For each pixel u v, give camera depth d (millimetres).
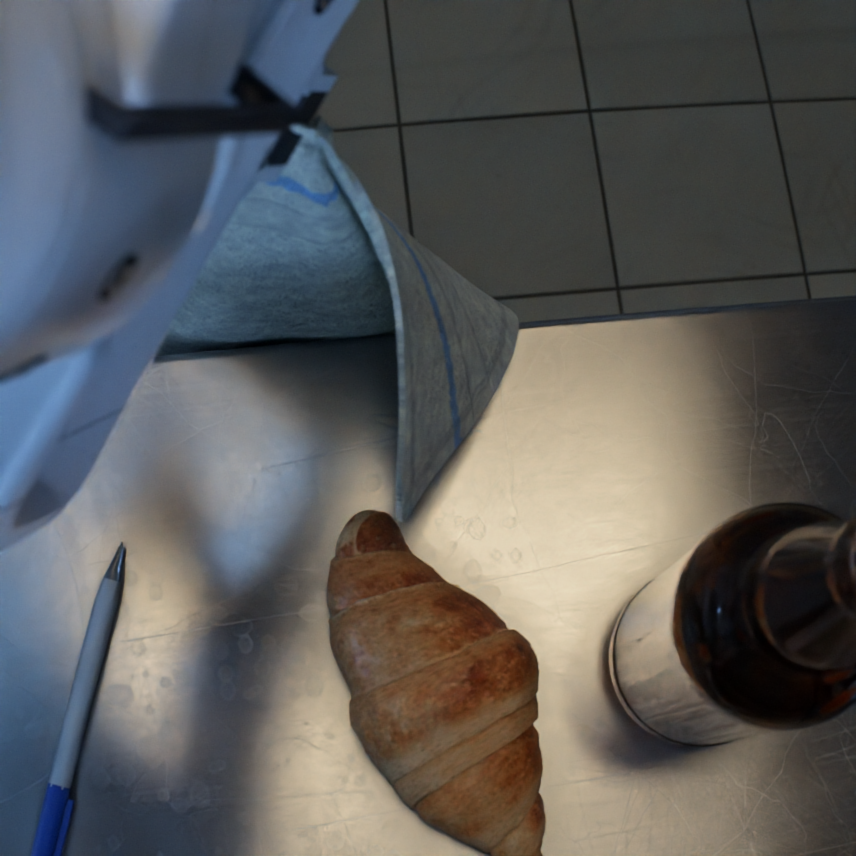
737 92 1593
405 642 543
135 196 207
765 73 1603
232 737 576
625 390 613
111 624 580
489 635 548
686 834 571
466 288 578
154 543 593
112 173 198
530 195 1556
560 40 1602
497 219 1549
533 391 612
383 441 606
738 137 1580
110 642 583
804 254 1550
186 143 219
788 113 1589
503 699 537
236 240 482
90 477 599
